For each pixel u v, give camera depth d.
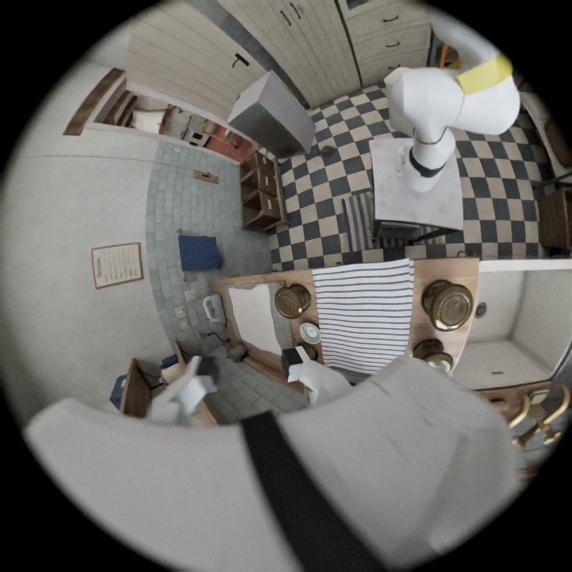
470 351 0.233
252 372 0.727
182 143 0.580
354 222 1.036
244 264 1.356
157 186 0.550
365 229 0.996
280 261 1.643
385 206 0.377
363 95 0.442
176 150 0.565
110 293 0.360
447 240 0.590
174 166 0.611
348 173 0.929
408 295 0.266
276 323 0.582
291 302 0.400
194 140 2.059
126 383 0.229
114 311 0.375
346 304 0.379
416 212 0.314
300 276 0.459
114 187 0.270
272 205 1.197
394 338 0.303
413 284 0.255
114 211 0.324
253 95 0.370
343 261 1.188
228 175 1.098
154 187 0.531
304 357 0.073
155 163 0.466
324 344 0.457
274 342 0.627
